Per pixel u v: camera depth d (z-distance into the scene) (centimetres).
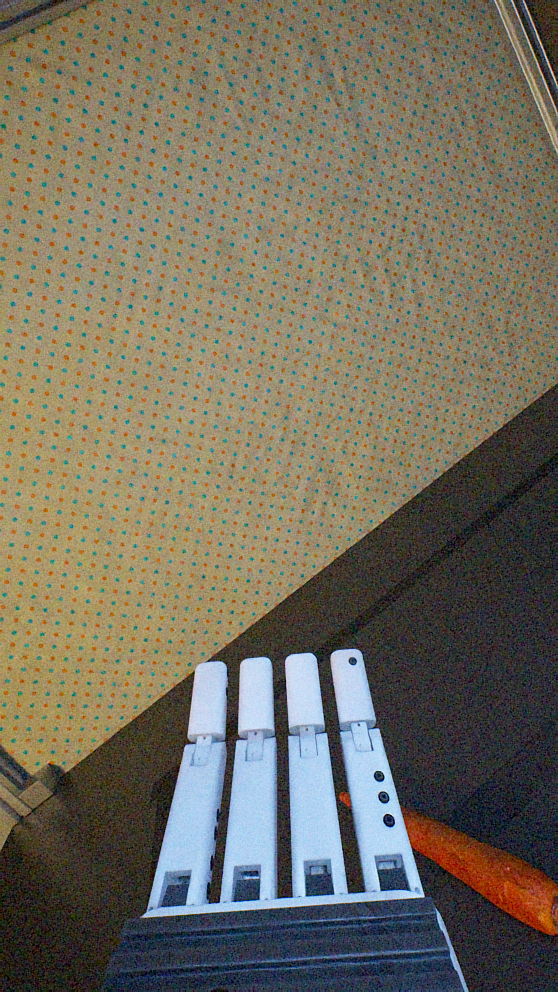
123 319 63.8
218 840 37.9
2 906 48.2
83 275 61.8
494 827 26.0
